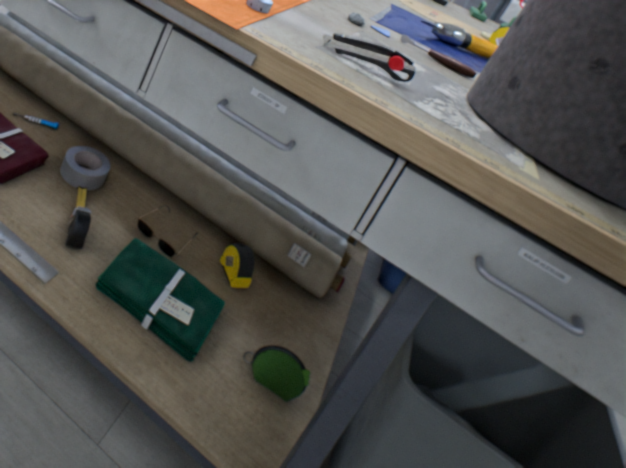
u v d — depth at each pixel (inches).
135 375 41.83
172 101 36.03
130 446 43.14
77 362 47.70
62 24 39.53
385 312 32.48
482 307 28.78
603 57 28.64
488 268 28.46
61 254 49.62
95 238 52.91
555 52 30.52
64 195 56.66
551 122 30.00
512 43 33.67
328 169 31.76
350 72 32.77
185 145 67.60
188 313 46.95
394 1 63.99
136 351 43.68
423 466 36.98
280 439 41.55
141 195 61.27
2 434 40.57
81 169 58.44
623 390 26.33
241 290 53.92
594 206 27.79
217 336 47.91
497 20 198.82
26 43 73.42
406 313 31.52
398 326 31.80
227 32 32.64
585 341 26.83
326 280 54.89
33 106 69.05
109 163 61.20
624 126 28.07
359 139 30.82
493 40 57.39
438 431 36.13
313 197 32.34
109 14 37.59
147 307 46.08
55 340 48.77
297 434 42.43
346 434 46.34
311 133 32.01
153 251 52.20
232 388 43.91
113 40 37.66
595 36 29.04
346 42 34.88
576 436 42.98
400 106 30.56
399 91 33.01
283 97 32.56
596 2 29.34
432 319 49.67
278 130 32.91
